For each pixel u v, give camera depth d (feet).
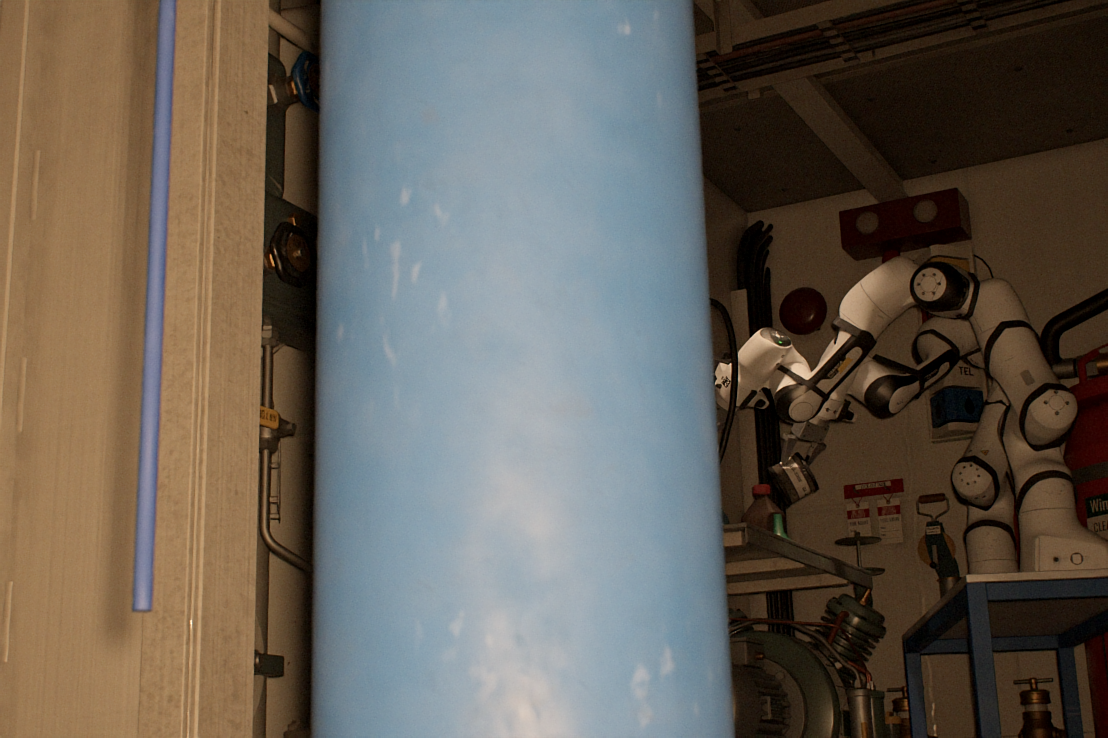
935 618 10.920
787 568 10.943
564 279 1.760
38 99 5.335
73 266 5.072
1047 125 15.059
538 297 1.748
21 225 5.179
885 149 15.502
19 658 4.796
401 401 1.749
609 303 1.772
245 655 4.661
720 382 11.295
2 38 5.242
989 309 10.424
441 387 1.732
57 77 5.315
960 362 14.999
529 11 1.843
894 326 15.994
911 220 15.677
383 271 1.804
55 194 5.189
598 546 1.687
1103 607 10.917
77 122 5.218
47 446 4.944
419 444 1.724
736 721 11.126
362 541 1.741
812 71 12.276
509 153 1.792
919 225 15.625
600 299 1.767
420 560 1.690
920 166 15.938
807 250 16.640
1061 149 15.591
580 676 1.643
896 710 14.316
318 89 6.192
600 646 1.658
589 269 1.772
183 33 5.038
